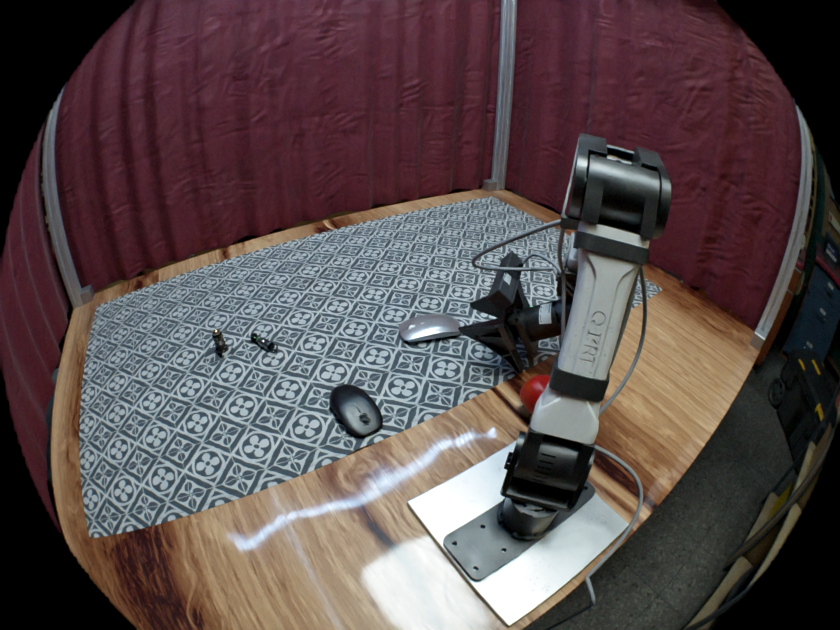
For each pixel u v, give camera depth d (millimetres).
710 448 1441
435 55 1070
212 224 980
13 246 379
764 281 709
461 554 386
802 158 448
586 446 337
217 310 778
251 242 1046
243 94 842
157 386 587
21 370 389
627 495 454
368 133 1099
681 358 684
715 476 1308
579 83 1009
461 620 332
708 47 587
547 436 364
